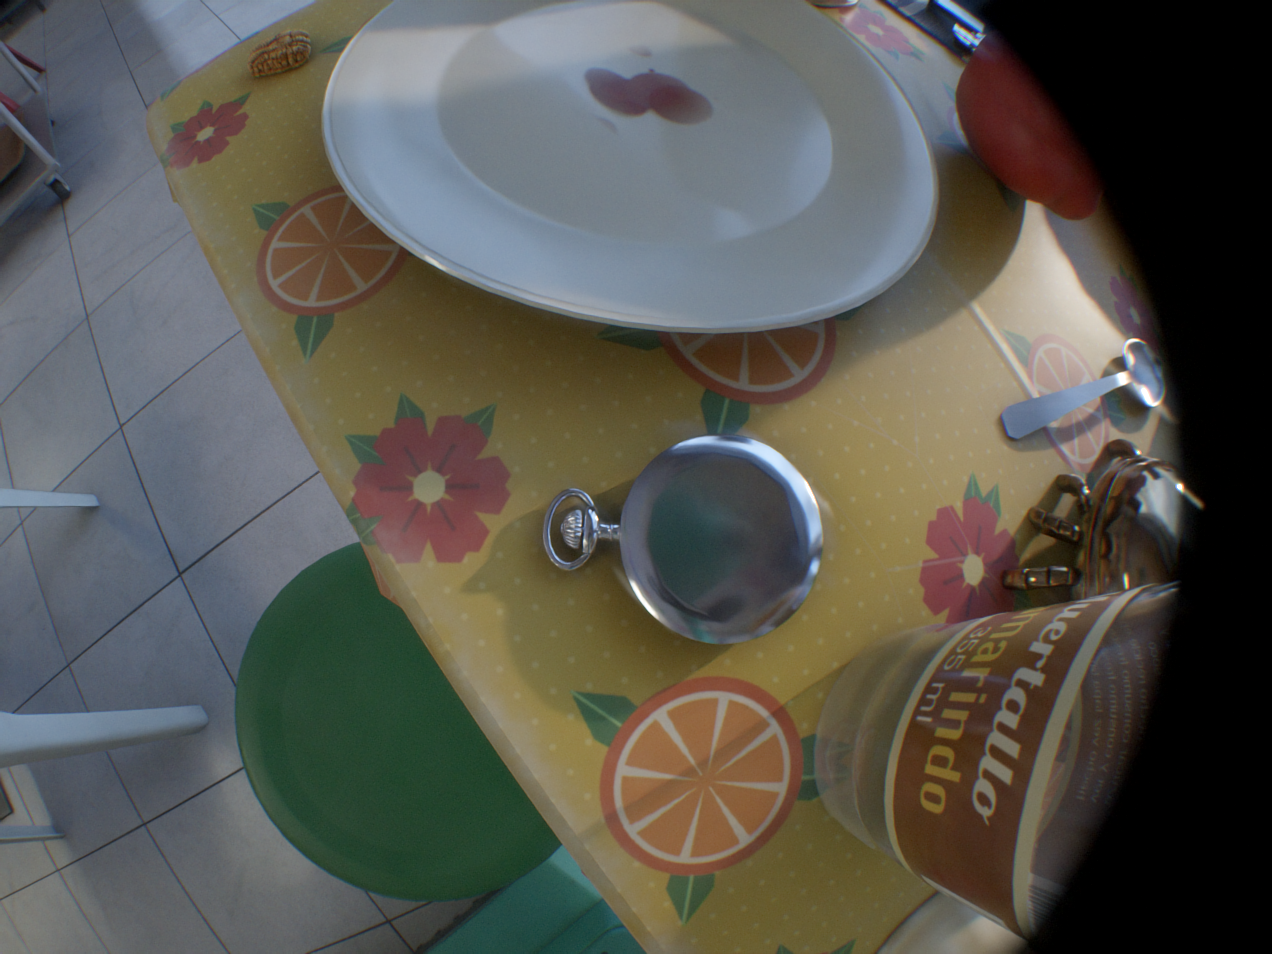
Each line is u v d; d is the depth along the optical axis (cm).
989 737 6.6
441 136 18.8
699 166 17.5
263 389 102.7
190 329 108.0
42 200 128.3
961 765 7.1
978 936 9.8
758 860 13.6
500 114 18.8
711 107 18.1
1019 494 14.6
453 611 16.0
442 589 16.2
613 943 56.5
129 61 140.8
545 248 16.6
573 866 69.9
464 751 44.1
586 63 19.1
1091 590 11.2
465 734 44.3
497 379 17.2
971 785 6.6
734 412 16.3
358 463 17.2
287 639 47.1
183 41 137.7
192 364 106.0
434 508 16.6
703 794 14.2
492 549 16.2
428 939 80.0
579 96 18.7
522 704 15.3
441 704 45.0
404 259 18.5
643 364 16.8
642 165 17.7
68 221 123.1
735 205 17.0
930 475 15.2
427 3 19.6
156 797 89.4
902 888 12.5
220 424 102.4
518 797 42.8
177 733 85.5
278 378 18.1
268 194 19.9
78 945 83.4
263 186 20.1
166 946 82.6
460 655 15.7
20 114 118.6
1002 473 14.8
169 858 86.7
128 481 102.6
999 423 15.1
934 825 7.4
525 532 16.2
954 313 16.1
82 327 113.0
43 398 110.5
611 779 14.6
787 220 16.7
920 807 8.0
